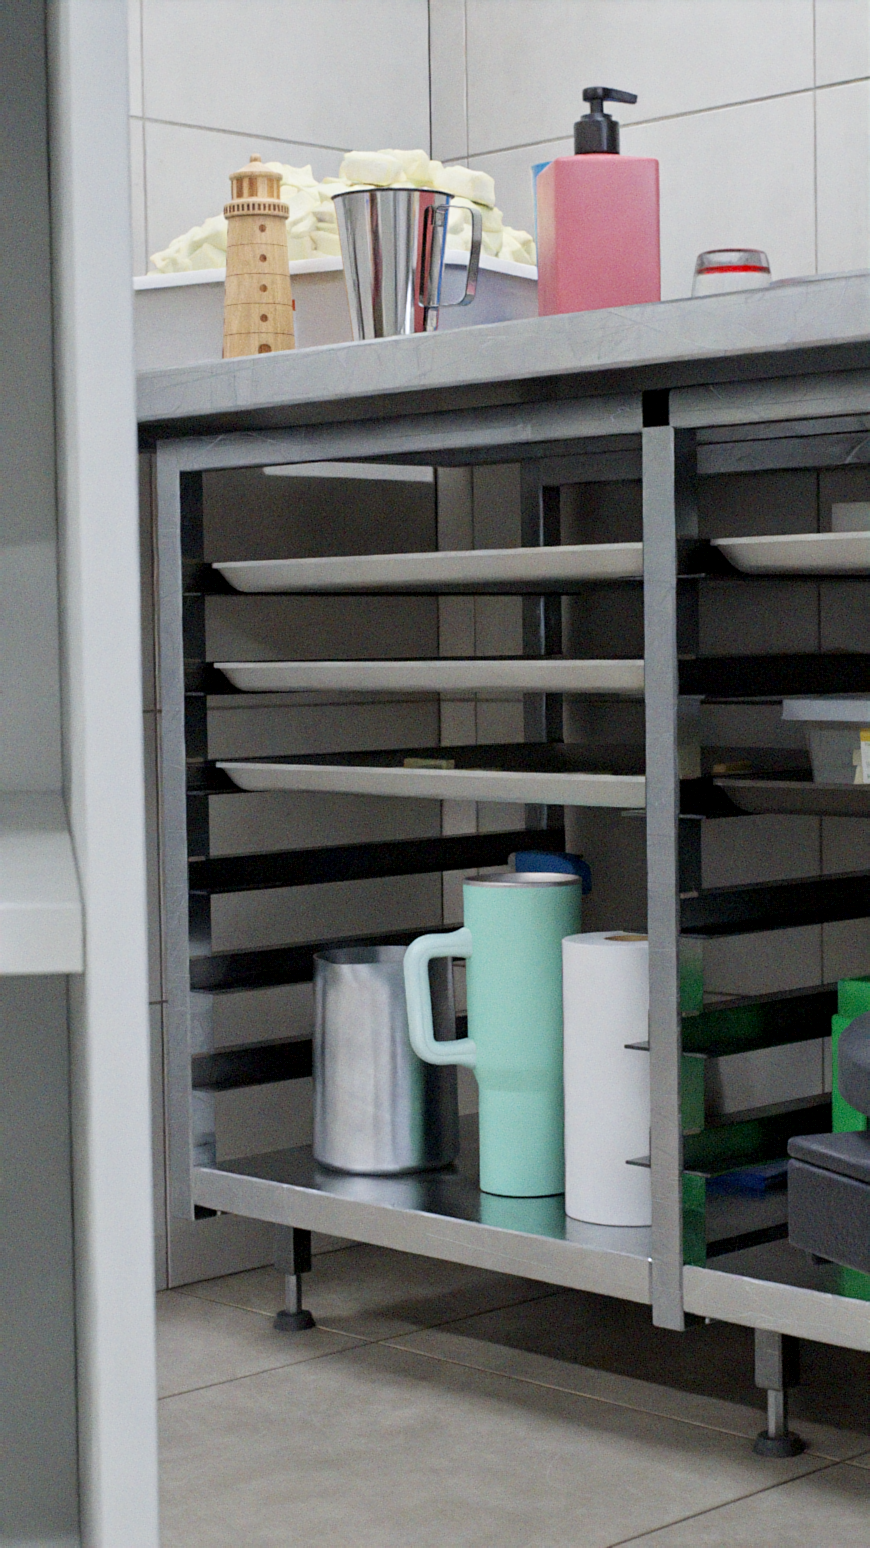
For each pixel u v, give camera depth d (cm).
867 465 241.2
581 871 245.4
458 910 286.8
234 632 267.2
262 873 242.6
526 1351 238.7
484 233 234.3
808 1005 207.1
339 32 275.0
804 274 250.2
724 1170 196.9
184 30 260.9
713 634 260.0
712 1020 199.1
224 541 266.0
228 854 242.9
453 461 281.0
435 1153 233.3
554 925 220.7
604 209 194.4
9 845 57.1
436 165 239.2
